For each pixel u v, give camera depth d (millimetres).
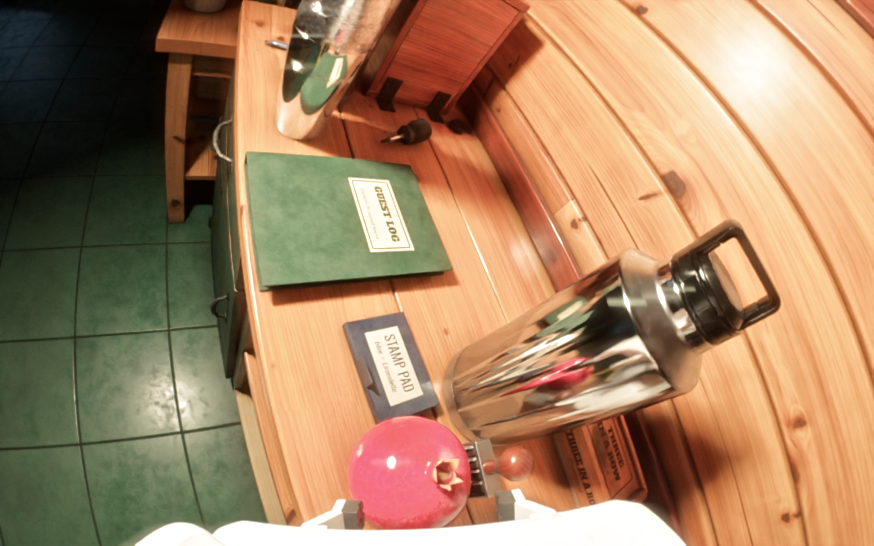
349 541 127
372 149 486
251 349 627
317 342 314
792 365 282
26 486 479
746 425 322
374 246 377
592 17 460
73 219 874
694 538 352
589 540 112
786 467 271
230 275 529
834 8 186
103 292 856
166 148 826
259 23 508
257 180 339
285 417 266
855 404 211
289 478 246
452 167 565
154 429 780
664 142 406
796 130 265
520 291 500
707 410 367
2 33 840
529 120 586
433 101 600
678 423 402
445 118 638
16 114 826
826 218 248
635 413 434
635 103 431
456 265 457
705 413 369
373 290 374
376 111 538
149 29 1416
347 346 328
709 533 336
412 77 540
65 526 499
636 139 439
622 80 441
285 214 338
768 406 303
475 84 683
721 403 353
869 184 201
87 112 1041
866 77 180
